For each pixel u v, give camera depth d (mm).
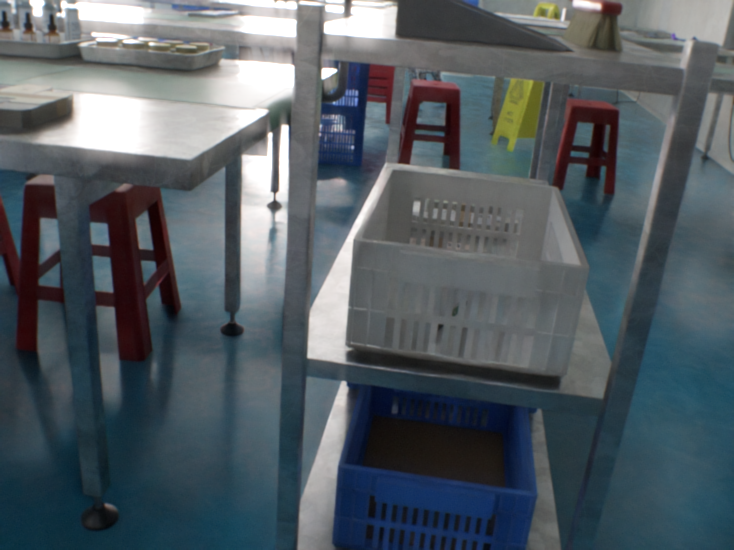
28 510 1397
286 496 1055
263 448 1648
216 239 2871
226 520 1422
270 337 2147
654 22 7534
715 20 5613
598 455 956
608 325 2411
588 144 5323
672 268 2980
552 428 1815
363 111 4025
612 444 947
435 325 986
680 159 801
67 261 1169
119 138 1036
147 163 968
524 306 957
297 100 838
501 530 1122
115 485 1489
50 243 2695
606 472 964
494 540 1126
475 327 978
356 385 1635
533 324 1121
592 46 983
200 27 2959
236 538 1379
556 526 1275
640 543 1449
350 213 3318
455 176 1306
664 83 783
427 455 1406
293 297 933
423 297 973
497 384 972
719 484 1648
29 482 1473
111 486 1485
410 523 1142
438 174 1309
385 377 992
